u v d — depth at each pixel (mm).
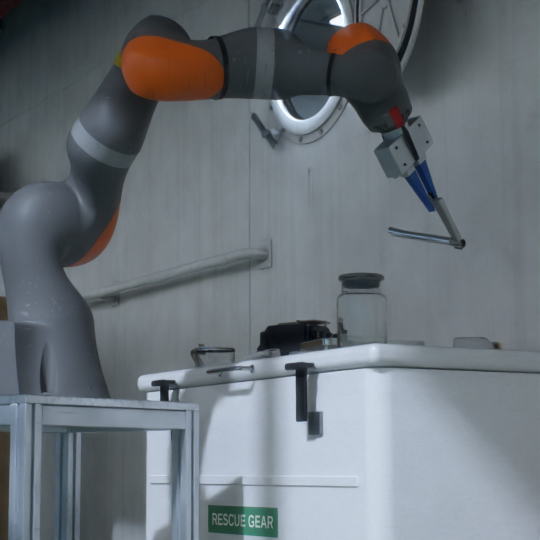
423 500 2557
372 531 2518
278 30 2591
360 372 2578
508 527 2652
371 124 2644
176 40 2532
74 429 2957
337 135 3640
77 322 2691
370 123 2643
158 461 3281
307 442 2720
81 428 2944
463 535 2594
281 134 3892
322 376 2689
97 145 2622
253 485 2890
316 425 2681
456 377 2633
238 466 2950
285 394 2804
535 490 2698
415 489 2551
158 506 3265
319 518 2664
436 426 2594
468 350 2646
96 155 2631
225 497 2989
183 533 2732
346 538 2581
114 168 2656
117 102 2628
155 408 2692
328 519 2637
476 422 2644
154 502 3285
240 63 2548
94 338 2737
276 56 2558
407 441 2555
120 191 2734
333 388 2653
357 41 2585
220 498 3008
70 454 2964
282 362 2800
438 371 2612
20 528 2402
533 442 2711
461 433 2622
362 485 2547
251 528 2883
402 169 2655
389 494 2521
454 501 2593
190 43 2533
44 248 2675
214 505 3028
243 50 2551
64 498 2950
